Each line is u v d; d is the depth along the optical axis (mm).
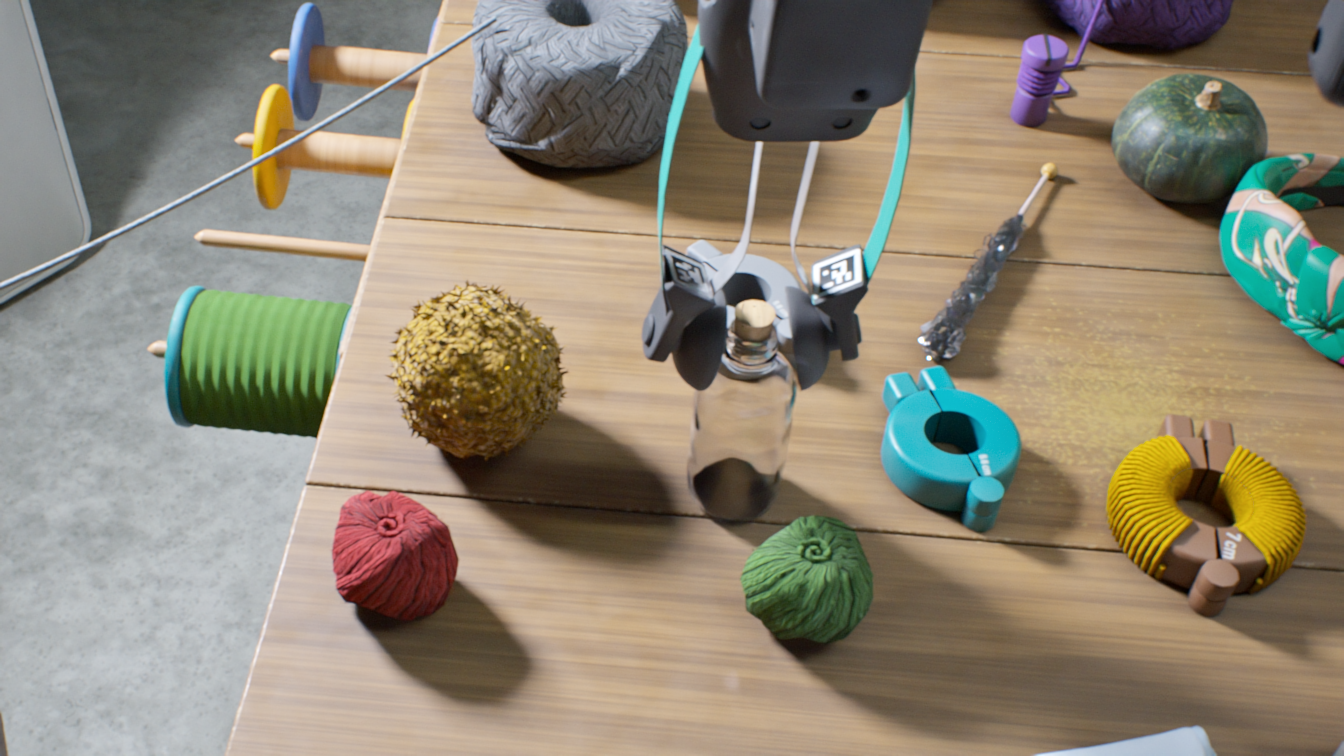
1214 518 635
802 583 564
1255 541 599
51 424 1689
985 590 609
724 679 580
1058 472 652
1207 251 752
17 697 1446
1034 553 622
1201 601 596
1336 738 563
